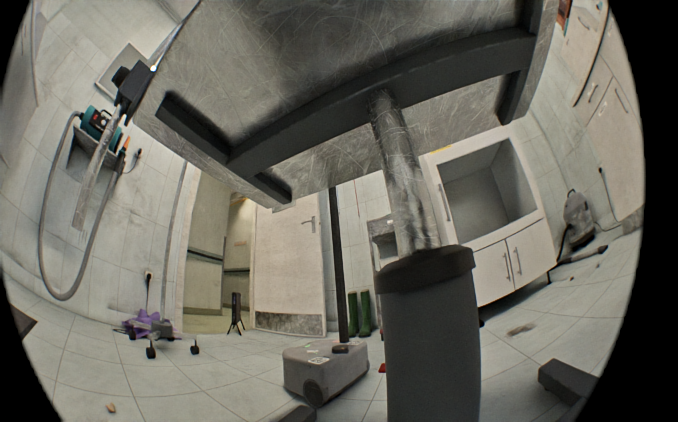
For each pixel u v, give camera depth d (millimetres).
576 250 538
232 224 5234
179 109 330
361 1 219
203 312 2405
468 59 240
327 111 345
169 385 379
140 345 582
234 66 289
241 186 623
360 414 379
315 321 1576
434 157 1290
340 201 2280
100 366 203
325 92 357
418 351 132
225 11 210
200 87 308
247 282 4205
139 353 493
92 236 555
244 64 290
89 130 635
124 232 938
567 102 642
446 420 83
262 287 2027
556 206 902
